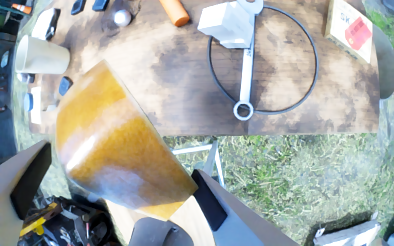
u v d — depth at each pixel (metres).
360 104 0.257
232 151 1.183
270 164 1.150
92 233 1.153
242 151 1.171
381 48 0.420
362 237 0.886
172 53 0.314
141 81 0.333
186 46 0.307
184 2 0.291
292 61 0.277
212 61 0.304
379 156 0.943
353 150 1.004
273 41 0.277
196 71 0.312
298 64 0.275
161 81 0.326
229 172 1.210
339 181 1.062
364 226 0.924
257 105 0.302
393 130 0.869
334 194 1.084
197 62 0.309
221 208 0.058
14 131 1.830
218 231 0.057
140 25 0.314
